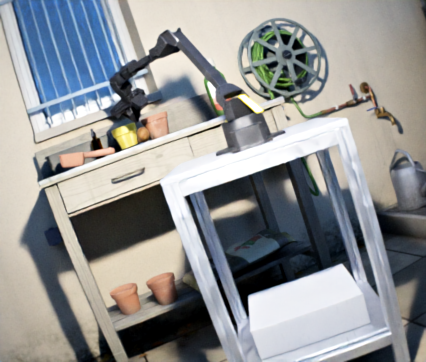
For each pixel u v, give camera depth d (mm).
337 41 2572
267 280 2461
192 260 1271
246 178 2426
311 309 1380
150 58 1606
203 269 1273
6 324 2099
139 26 2272
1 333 2091
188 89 2343
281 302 1514
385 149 2658
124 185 1713
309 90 2522
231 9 2401
